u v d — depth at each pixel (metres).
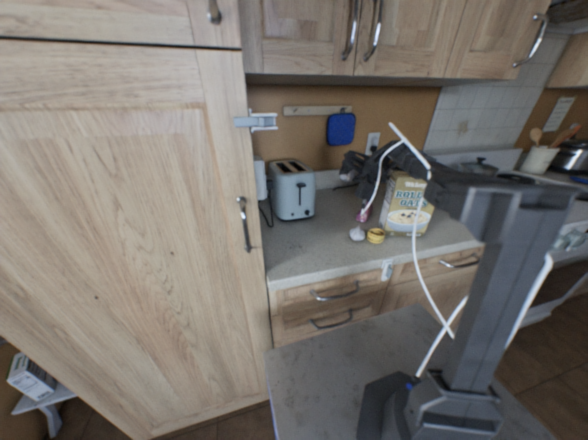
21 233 0.369
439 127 1.167
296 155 1.038
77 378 0.579
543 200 0.199
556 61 1.157
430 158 0.381
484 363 0.239
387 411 0.354
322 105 0.954
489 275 0.209
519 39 0.709
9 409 0.835
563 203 0.183
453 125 1.185
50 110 0.306
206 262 0.503
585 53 1.069
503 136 1.326
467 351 0.236
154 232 0.432
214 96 0.344
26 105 0.293
